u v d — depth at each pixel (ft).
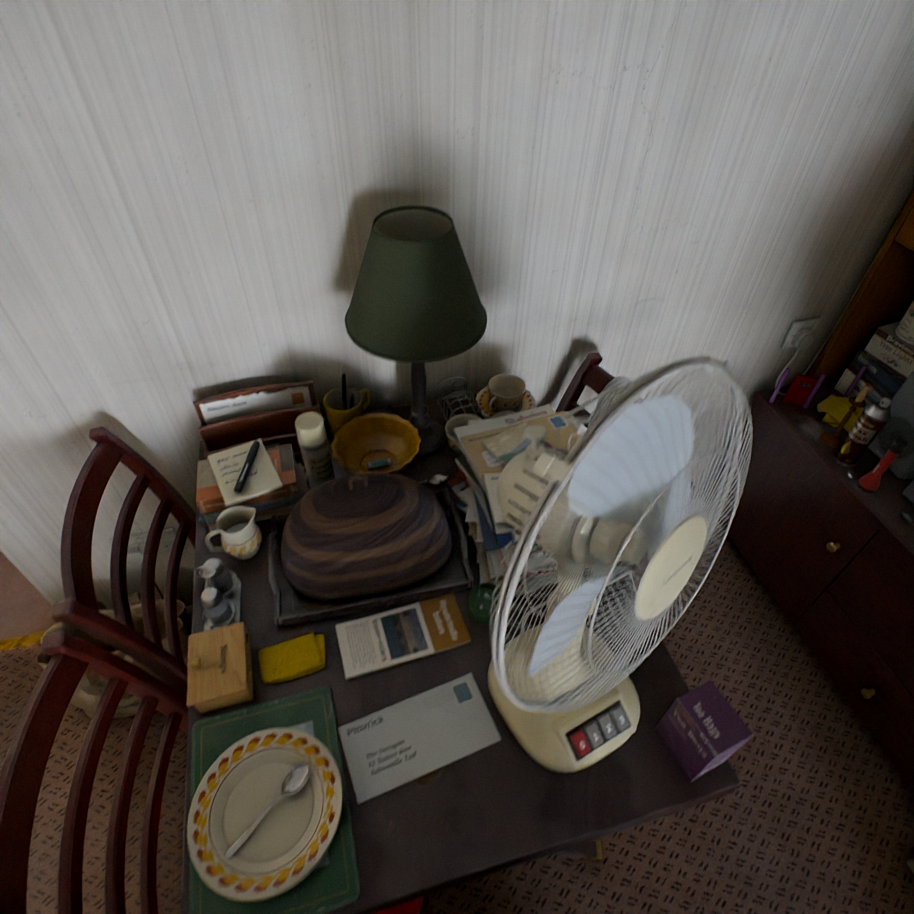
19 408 3.803
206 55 2.777
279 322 3.860
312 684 3.039
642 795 2.704
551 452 2.283
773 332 5.203
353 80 3.007
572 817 2.639
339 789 2.608
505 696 2.901
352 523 3.062
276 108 3.004
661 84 3.428
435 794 2.695
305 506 3.152
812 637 5.537
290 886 2.366
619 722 2.780
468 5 2.910
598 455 1.774
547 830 2.602
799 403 5.485
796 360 5.564
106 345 3.658
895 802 4.906
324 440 3.530
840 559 5.046
